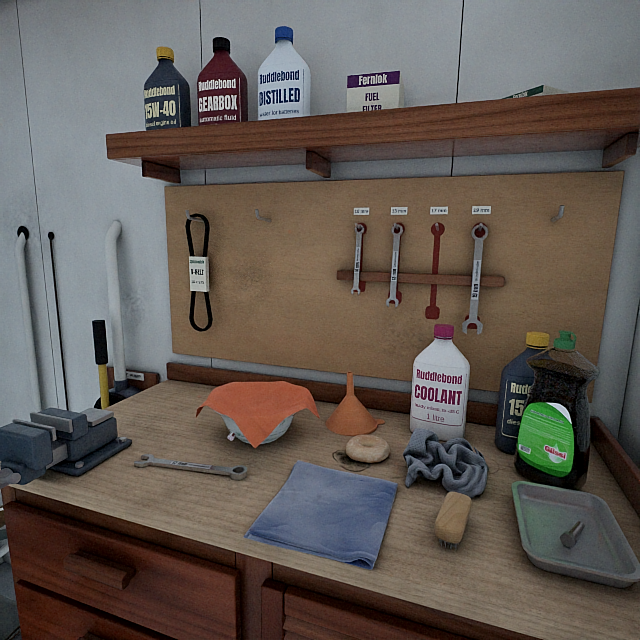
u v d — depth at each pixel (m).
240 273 1.113
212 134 0.883
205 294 1.121
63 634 0.781
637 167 0.805
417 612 0.550
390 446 0.861
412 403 0.909
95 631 0.748
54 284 1.351
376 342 1.021
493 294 0.915
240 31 1.017
